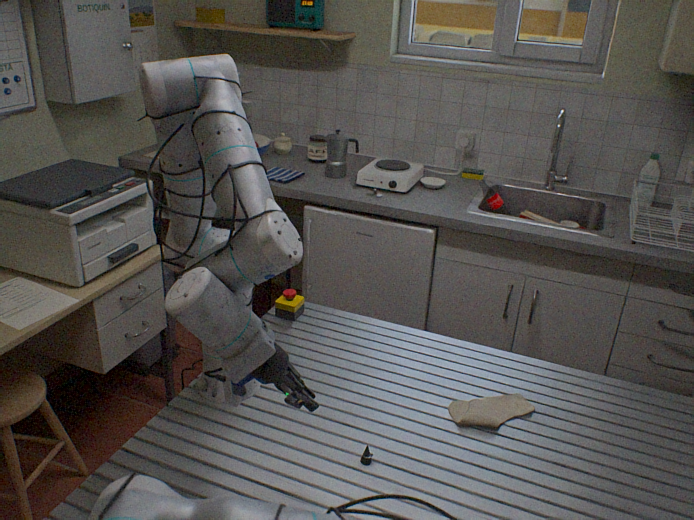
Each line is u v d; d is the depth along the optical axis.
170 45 2.945
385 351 1.751
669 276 2.088
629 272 2.135
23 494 1.935
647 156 2.496
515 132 2.659
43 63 2.273
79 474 2.257
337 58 2.844
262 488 1.272
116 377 2.789
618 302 2.190
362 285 2.528
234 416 1.470
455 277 2.397
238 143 1.121
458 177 2.723
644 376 2.258
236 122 1.139
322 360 1.696
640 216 2.379
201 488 1.264
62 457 2.329
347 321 1.889
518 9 2.535
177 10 2.940
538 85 2.550
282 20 2.727
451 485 1.308
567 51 2.525
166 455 1.344
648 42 2.349
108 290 2.069
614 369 2.293
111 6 2.351
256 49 2.982
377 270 2.473
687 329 2.133
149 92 1.153
